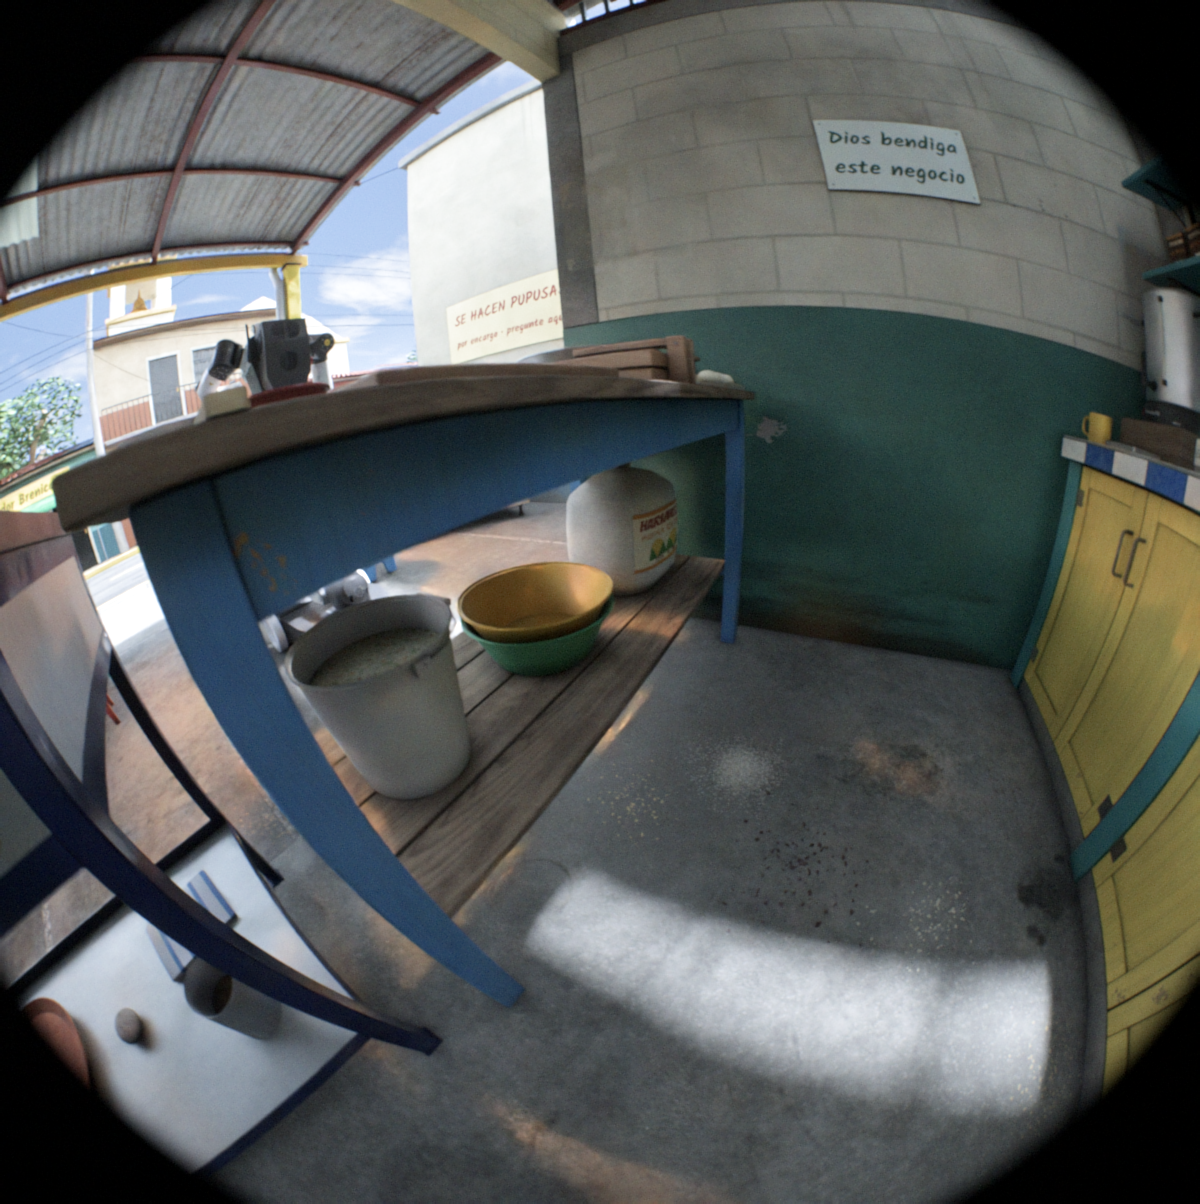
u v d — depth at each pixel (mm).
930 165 522
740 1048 369
